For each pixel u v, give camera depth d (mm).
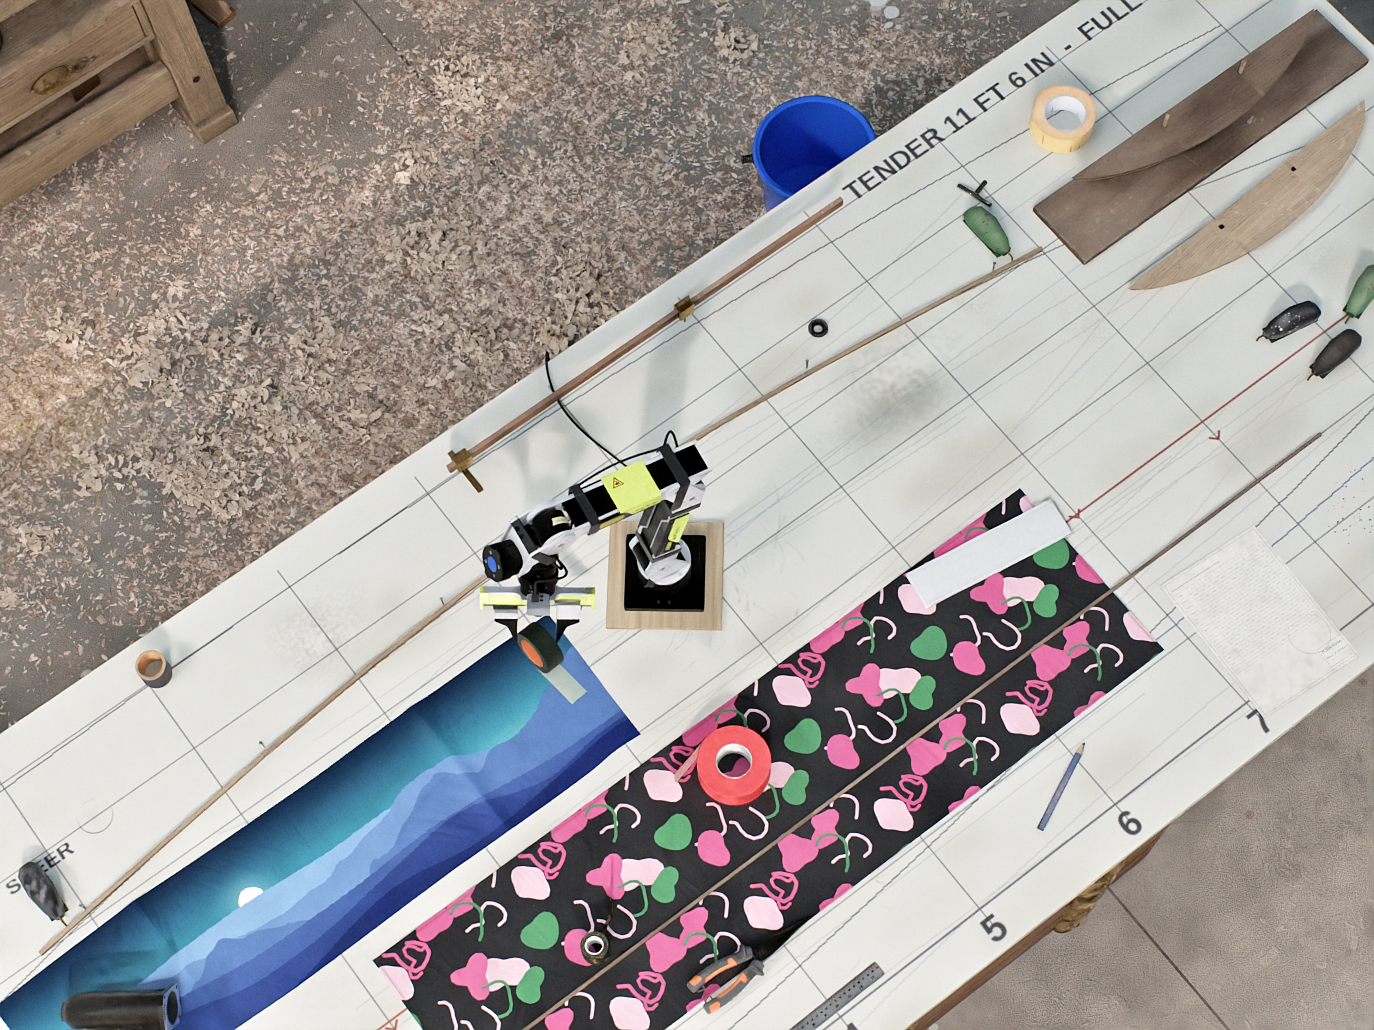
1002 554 4061
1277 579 4043
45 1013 3816
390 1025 3798
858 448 4153
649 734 3968
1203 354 4206
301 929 3856
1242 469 4122
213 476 5015
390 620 4054
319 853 3902
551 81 5371
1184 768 3926
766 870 3875
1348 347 4155
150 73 5090
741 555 4084
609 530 4106
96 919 3872
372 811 3926
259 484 5017
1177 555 4066
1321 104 4390
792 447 4157
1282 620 4015
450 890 3877
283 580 4085
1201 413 4164
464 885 3880
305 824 3921
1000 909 3845
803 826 3901
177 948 3845
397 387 5094
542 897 3866
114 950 3852
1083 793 3914
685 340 4239
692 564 4053
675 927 3843
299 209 5264
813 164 5263
